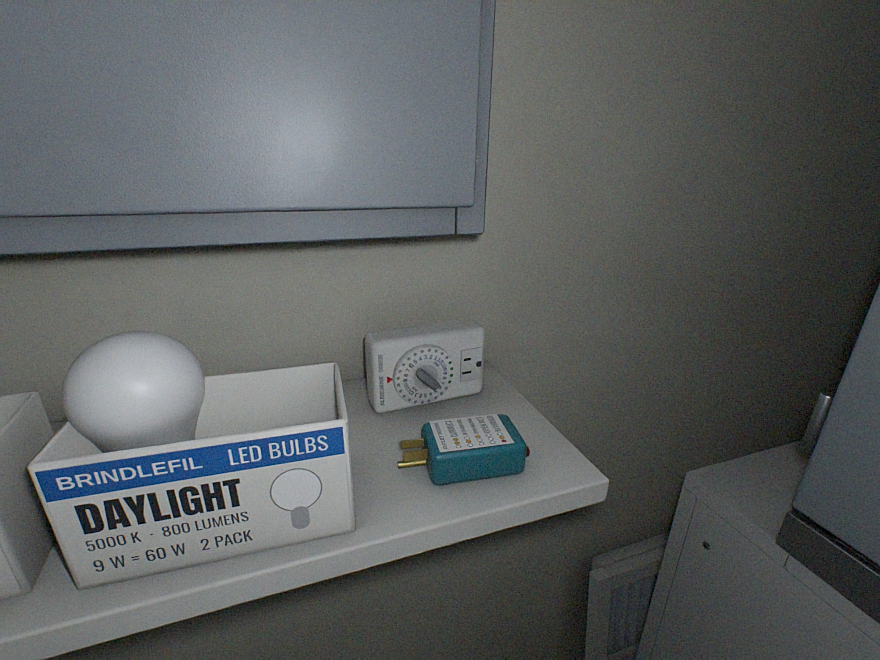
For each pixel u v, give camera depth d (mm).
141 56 207
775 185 520
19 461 218
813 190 545
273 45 223
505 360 478
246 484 218
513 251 434
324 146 247
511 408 376
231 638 488
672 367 574
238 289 361
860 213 590
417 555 539
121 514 205
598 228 458
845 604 319
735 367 618
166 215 241
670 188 471
